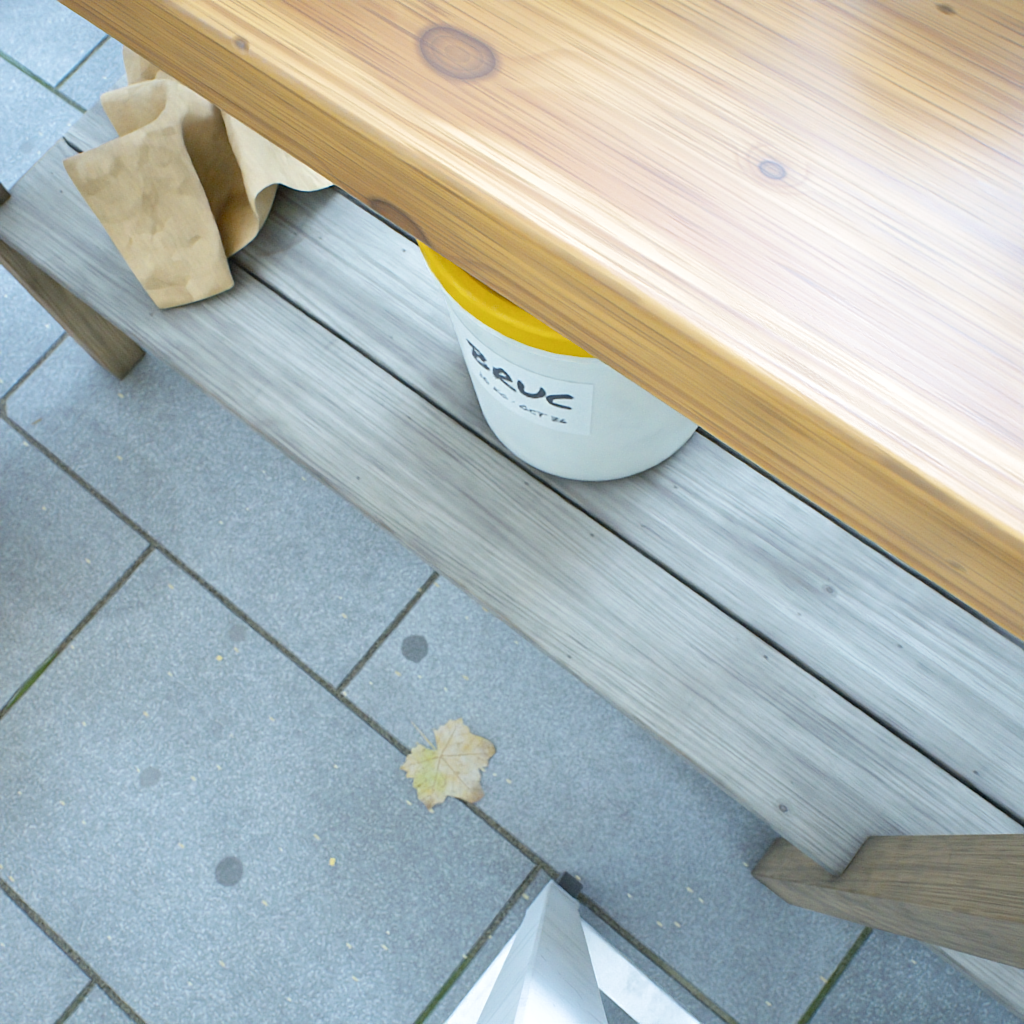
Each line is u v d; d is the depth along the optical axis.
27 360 1.114
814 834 0.635
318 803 0.951
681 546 0.693
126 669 1.006
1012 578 0.157
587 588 0.692
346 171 0.201
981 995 0.854
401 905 0.919
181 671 0.999
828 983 0.869
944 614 0.664
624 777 0.930
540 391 0.563
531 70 0.180
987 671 0.651
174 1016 0.911
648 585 0.688
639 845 0.913
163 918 0.936
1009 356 0.157
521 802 0.933
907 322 0.160
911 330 0.160
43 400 1.097
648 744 0.936
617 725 0.944
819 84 0.174
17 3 1.256
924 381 0.157
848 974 0.868
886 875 0.546
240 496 1.044
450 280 0.494
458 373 0.746
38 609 1.032
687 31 0.179
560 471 0.700
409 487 0.725
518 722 0.953
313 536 1.024
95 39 1.228
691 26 0.180
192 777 0.969
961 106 0.170
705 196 0.170
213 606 1.015
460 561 0.706
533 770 0.940
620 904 0.900
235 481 1.049
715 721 0.659
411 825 0.937
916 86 0.172
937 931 0.500
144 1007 0.916
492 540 0.708
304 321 0.770
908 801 0.635
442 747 0.952
